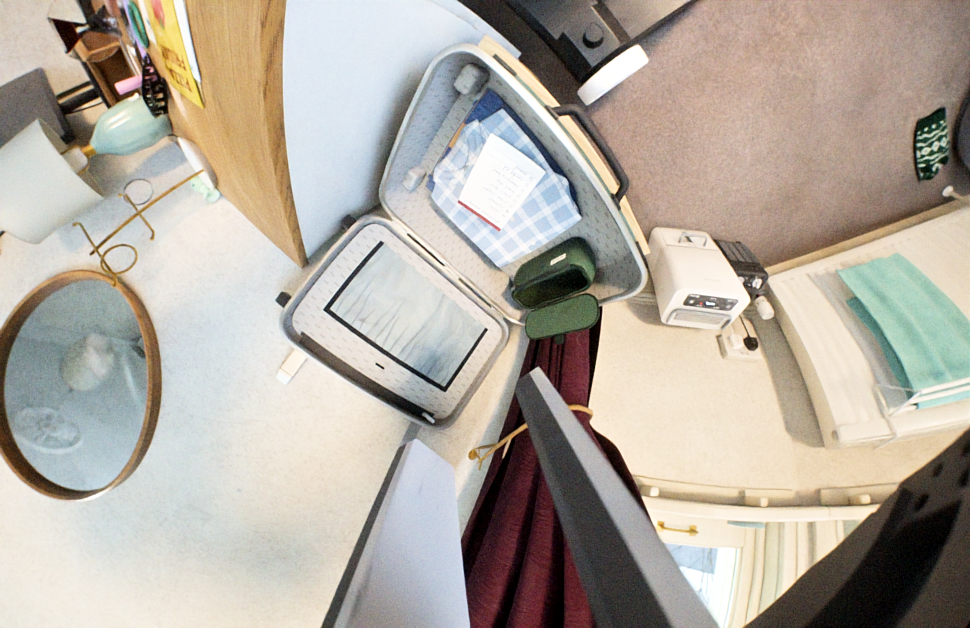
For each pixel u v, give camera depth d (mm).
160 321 166
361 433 393
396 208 404
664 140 411
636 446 411
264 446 257
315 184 251
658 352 554
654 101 344
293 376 339
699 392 423
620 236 352
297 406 326
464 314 506
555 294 449
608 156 219
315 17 60
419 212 441
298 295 323
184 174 202
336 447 349
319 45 86
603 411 506
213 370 230
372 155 326
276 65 70
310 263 416
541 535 222
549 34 243
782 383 293
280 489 244
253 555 146
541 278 392
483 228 425
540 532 226
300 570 185
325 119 170
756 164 288
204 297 241
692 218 532
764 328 410
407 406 443
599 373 585
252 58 54
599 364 604
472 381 520
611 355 610
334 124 189
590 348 576
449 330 489
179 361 184
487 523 373
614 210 228
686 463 328
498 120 248
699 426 369
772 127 193
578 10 182
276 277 357
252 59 54
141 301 138
